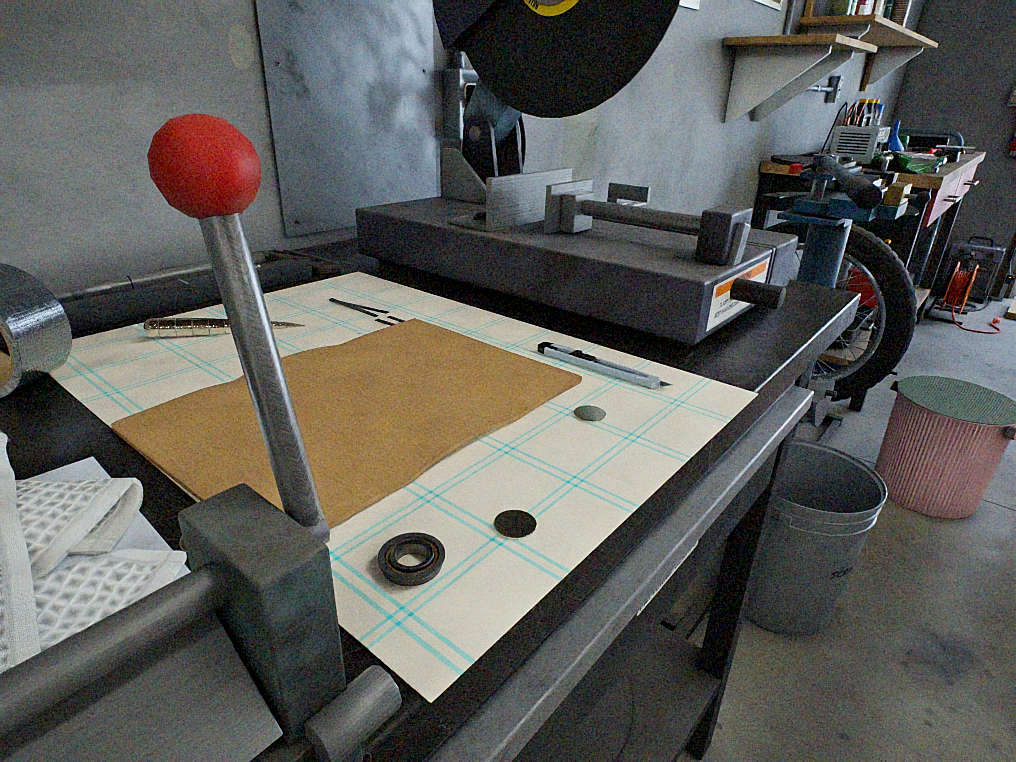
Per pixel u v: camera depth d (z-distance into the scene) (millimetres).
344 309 674
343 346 565
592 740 934
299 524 193
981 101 3654
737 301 625
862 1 2260
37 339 458
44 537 316
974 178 3787
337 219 961
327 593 189
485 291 750
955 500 1785
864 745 1173
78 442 417
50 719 163
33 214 670
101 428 435
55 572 306
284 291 727
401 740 244
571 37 746
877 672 1323
